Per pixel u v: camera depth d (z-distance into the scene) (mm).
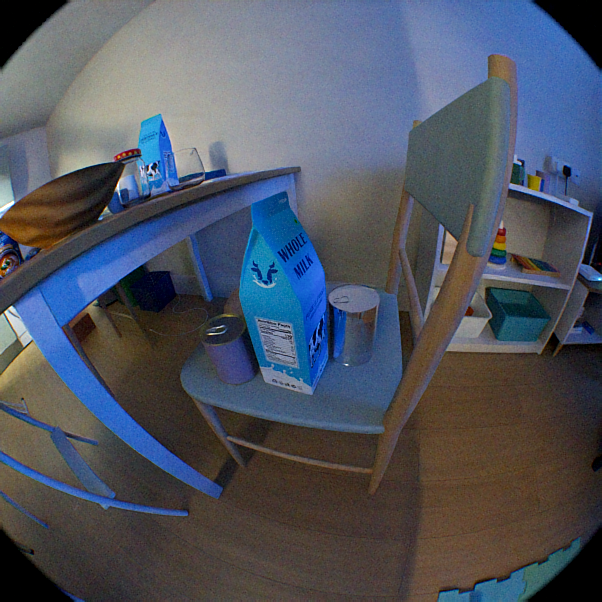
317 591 240
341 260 1159
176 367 989
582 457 232
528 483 314
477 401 659
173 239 392
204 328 342
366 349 350
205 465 594
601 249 416
